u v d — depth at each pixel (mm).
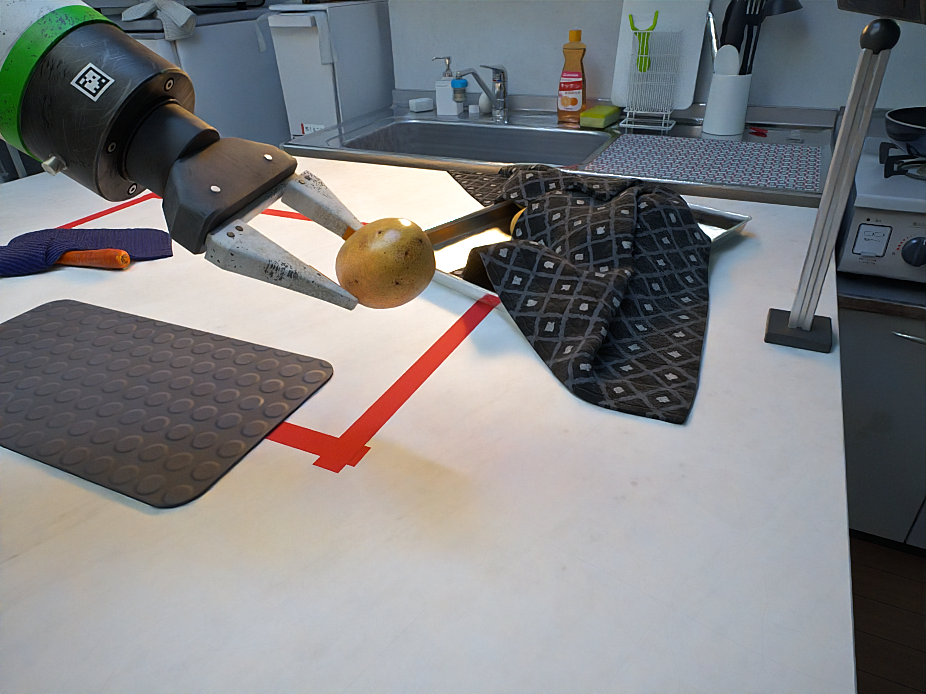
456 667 358
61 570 428
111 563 431
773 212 967
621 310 674
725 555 418
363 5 1780
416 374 617
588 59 1642
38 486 500
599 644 367
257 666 363
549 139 1611
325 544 439
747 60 1429
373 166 1277
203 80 1793
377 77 1908
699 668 352
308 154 1508
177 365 643
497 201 976
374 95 1913
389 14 1822
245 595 405
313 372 622
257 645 374
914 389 1166
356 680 354
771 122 1507
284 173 454
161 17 1639
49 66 366
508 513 457
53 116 372
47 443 541
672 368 603
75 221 1050
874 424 1231
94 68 371
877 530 1337
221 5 2201
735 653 359
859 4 525
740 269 797
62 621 393
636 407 553
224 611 395
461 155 1738
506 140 1663
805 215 951
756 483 474
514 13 1669
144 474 503
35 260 858
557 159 1623
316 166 1293
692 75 1505
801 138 1396
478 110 1785
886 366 1169
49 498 488
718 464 493
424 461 509
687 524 442
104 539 450
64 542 449
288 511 467
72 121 372
